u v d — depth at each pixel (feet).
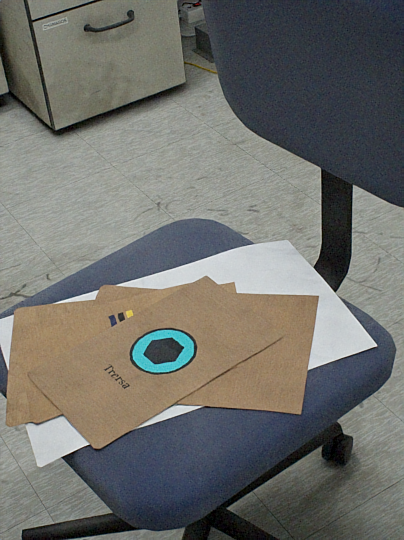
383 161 3.689
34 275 6.884
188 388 3.685
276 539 4.483
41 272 6.904
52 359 3.880
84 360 3.865
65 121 8.366
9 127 8.706
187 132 8.326
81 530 4.683
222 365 3.766
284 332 3.906
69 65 8.116
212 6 4.009
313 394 3.620
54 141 8.421
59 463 5.443
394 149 3.587
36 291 6.732
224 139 8.170
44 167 8.080
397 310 6.212
